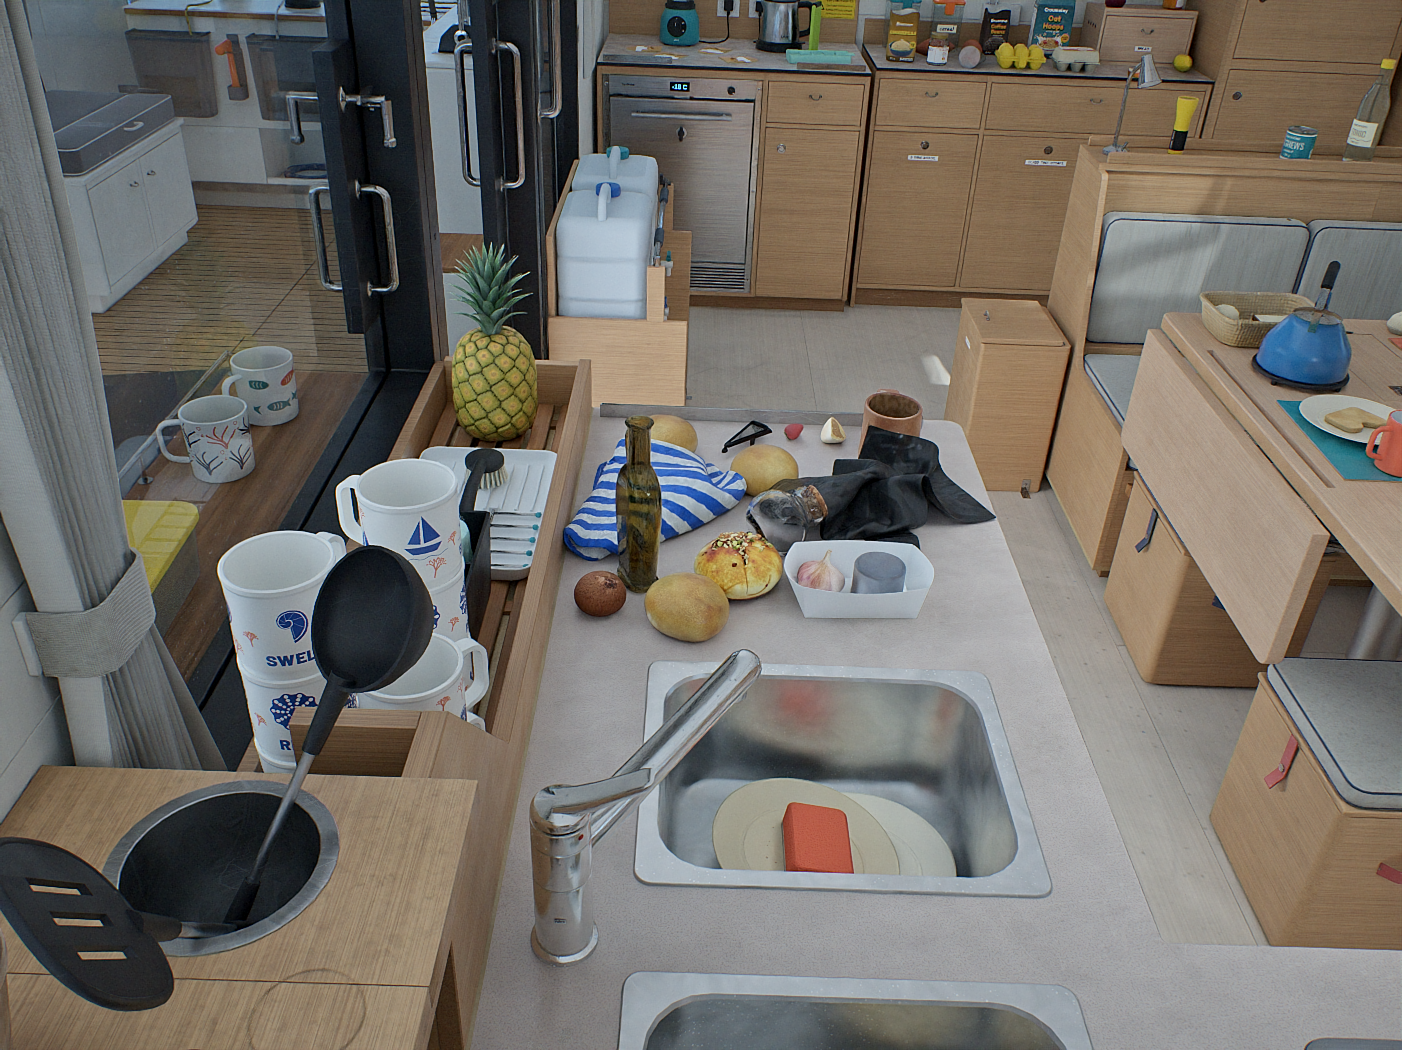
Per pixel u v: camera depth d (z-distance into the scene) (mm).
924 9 4491
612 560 1448
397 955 606
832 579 1376
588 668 1269
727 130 4183
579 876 906
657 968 950
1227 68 4159
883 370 4139
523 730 1144
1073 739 1202
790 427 1721
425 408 1636
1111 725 2584
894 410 1687
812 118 4161
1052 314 3429
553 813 877
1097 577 3078
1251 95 4206
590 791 882
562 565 1433
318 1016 575
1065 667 2751
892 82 4194
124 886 648
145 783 702
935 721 1287
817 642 1323
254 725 974
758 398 3910
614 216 2974
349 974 596
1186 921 2135
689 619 1291
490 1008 913
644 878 1024
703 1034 948
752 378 4042
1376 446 2089
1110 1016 928
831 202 4318
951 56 4381
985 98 4220
